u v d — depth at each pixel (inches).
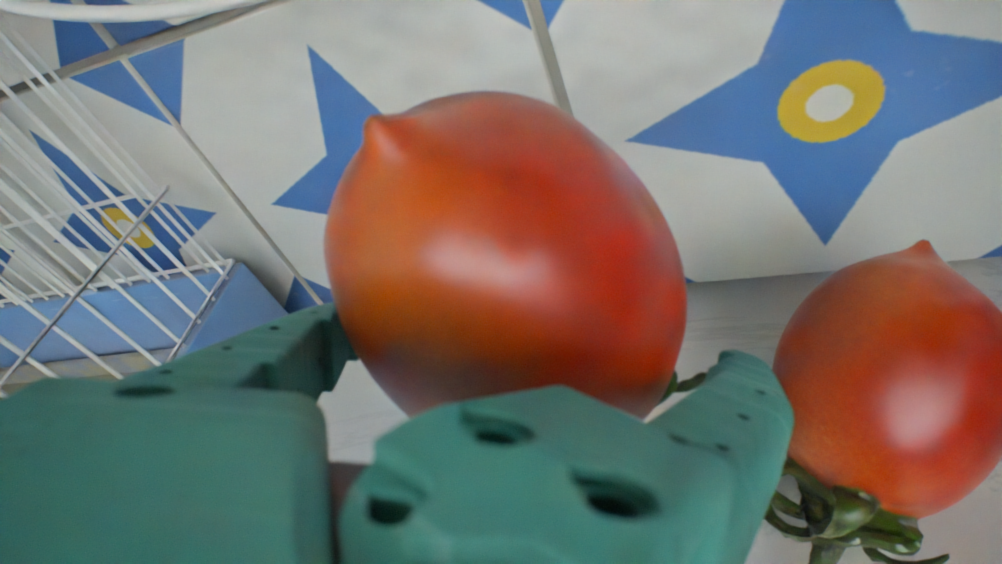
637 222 3.19
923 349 5.41
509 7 7.01
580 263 2.92
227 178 10.19
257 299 10.74
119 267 13.11
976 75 6.48
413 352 3.10
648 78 7.30
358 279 3.10
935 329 5.44
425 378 3.18
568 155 3.08
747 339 8.84
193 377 2.99
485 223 2.83
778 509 6.59
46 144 10.62
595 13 6.86
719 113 7.44
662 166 8.19
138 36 8.47
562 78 7.58
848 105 7.02
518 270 2.83
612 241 3.03
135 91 9.25
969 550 6.19
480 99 3.26
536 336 2.92
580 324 2.96
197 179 10.44
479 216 2.83
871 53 6.54
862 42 6.48
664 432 1.97
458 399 3.18
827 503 6.22
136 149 10.21
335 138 9.03
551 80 7.72
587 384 3.13
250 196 10.41
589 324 2.98
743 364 3.72
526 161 2.97
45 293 12.20
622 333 3.10
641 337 3.21
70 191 11.47
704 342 9.06
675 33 6.83
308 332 3.76
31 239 13.22
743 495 2.39
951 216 7.81
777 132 7.46
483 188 2.85
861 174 7.64
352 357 4.51
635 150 8.09
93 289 11.72
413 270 2.89
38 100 9.85
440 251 2.84
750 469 2.56
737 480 2.45
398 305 2.99
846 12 6.30
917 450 5.39
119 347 13.17
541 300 2.87
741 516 2.30
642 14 6.76
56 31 8.70
